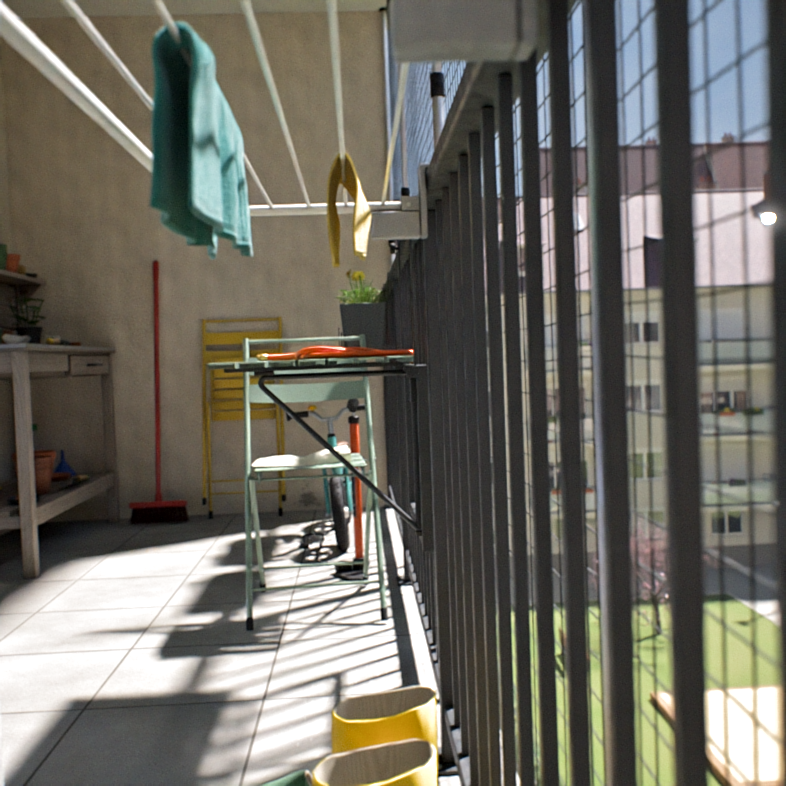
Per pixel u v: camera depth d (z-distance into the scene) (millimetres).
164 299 4305
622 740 507
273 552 3426
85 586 3001
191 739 1739
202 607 2685
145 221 4287
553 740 724
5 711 1919
